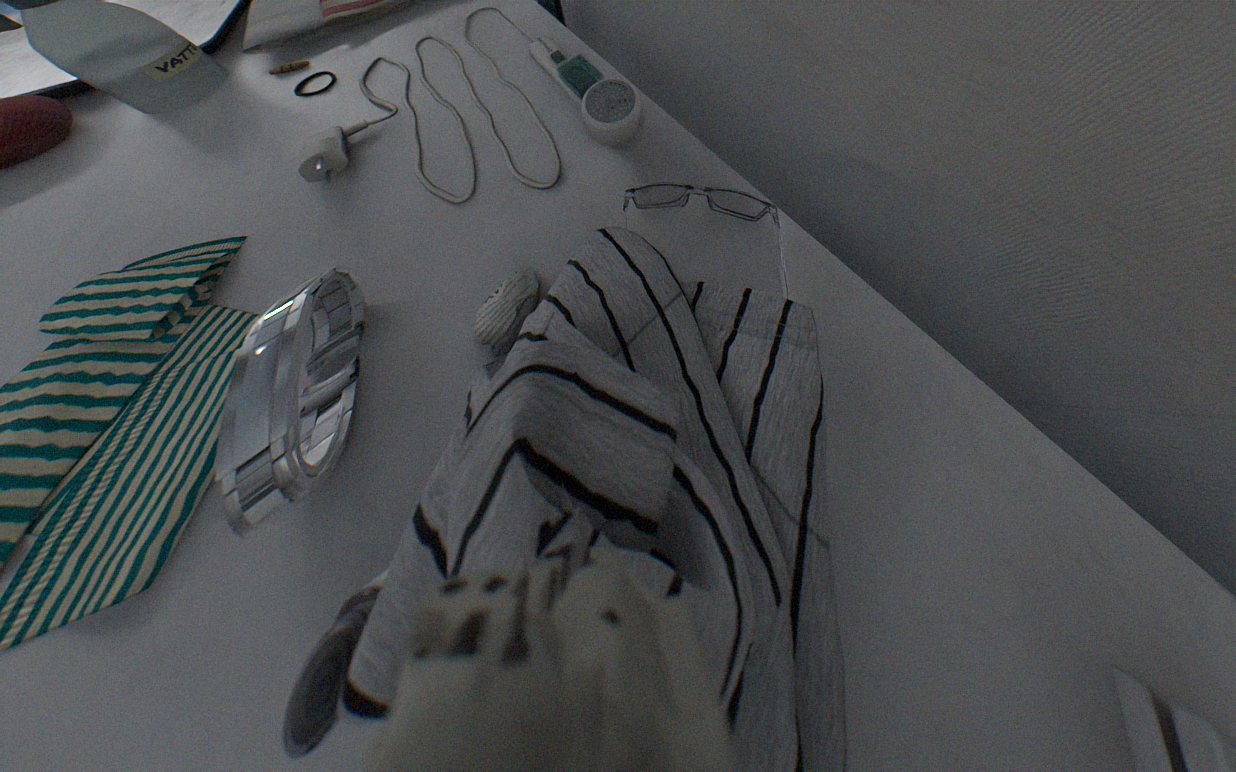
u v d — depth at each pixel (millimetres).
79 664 137
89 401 191
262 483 146
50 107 332
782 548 152
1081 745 126
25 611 145
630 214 280
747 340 200
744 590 115
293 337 173
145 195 293
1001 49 230
